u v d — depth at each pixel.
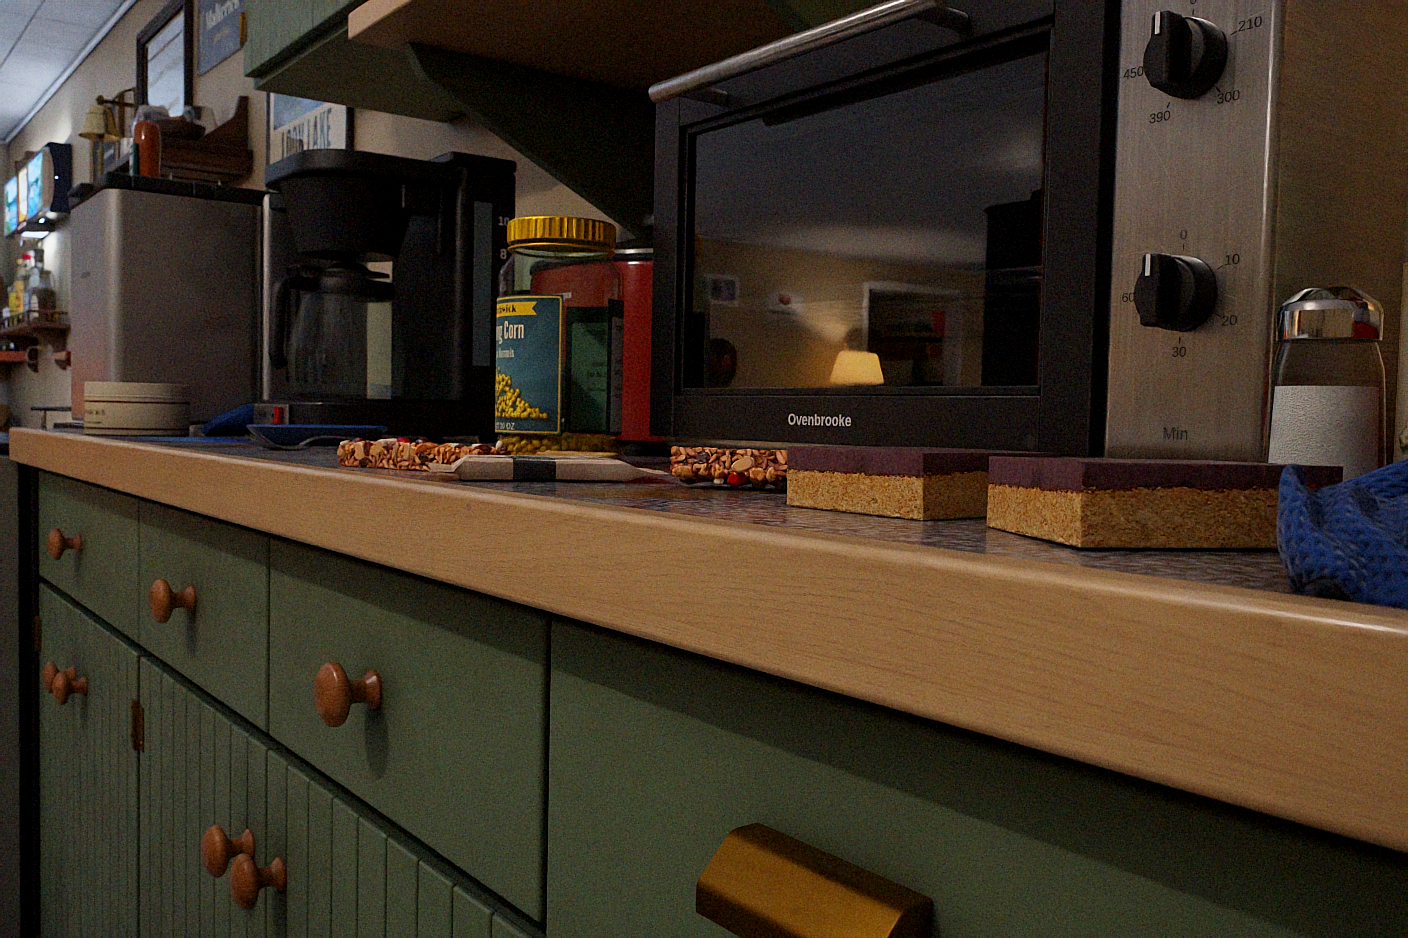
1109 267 0.559
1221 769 0.258
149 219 1.482
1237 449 0.501
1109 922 0.319
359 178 1.362
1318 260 0.512
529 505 0.498
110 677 1.301
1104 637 0.281
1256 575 0.303
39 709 1.695
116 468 1.117
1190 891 0.300
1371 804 0.234
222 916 0.973
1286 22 0.487
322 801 0.788
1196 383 0.515
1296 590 0.276
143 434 1.375
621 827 0.506
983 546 0.359
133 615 1.214
